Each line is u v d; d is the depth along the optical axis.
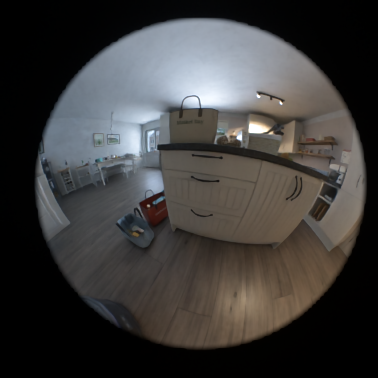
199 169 0.455
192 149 0.405
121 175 2.464
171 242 0.678
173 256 0.544
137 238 0.466
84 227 0.366
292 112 0.899
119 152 2.552
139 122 2.803
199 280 0.370
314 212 0.592
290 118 1.158
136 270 0.330
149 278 0.311
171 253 0.568
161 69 0.518
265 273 0.335
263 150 0.412
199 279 0.378
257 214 0.453
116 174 2.557
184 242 0.701
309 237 0.443
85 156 1.126
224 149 0.361
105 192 1.230
